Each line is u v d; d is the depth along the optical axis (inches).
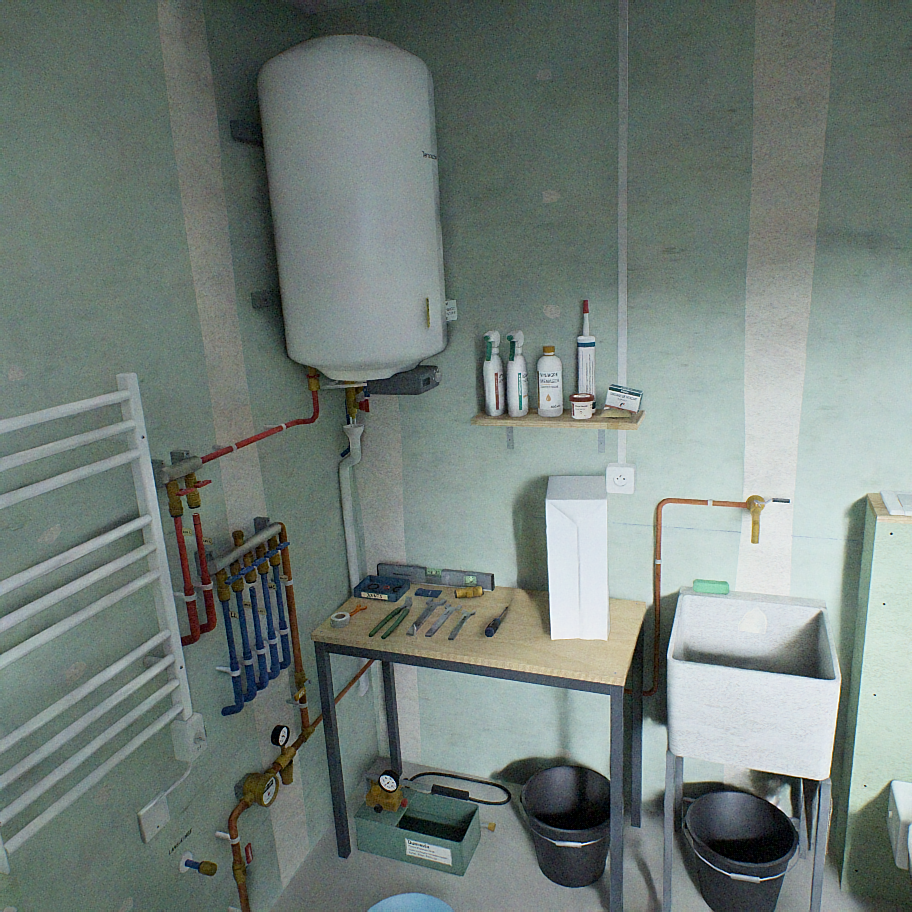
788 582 84.95
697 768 95.01
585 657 77.92
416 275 75.00
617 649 79.11
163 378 67.50
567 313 85.57
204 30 70.50
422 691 106.71
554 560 79.18
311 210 71.64
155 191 65.62
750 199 76.18
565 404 88.46
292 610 84.32
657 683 92.11
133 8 62.44
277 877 88.31
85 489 59.98
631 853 92.24
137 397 59.58
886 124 70.62
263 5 78.70
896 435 77.25
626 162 78.87
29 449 51.13
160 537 62.63
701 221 78.27
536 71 79.96
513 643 81.46
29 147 54.05
